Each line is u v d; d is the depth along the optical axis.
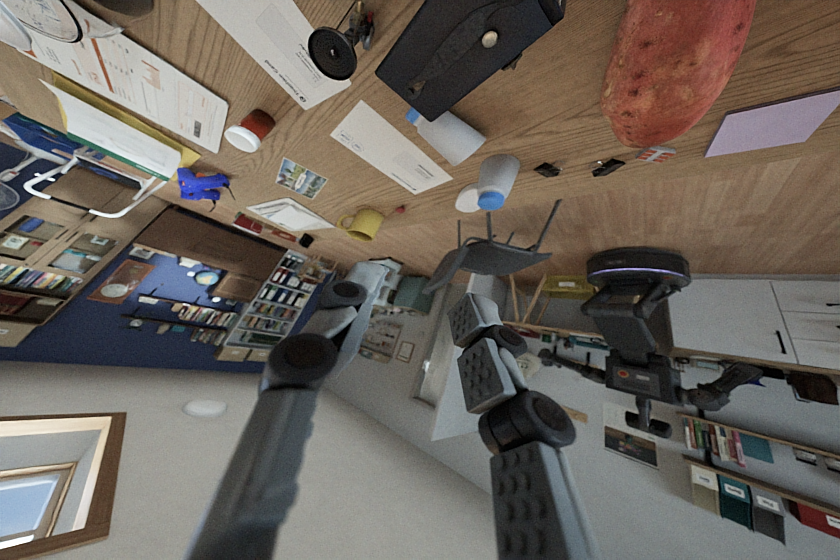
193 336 3.240
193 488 1.430
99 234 2.621
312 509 1.487
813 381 1.276
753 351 1.396
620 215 1.349
